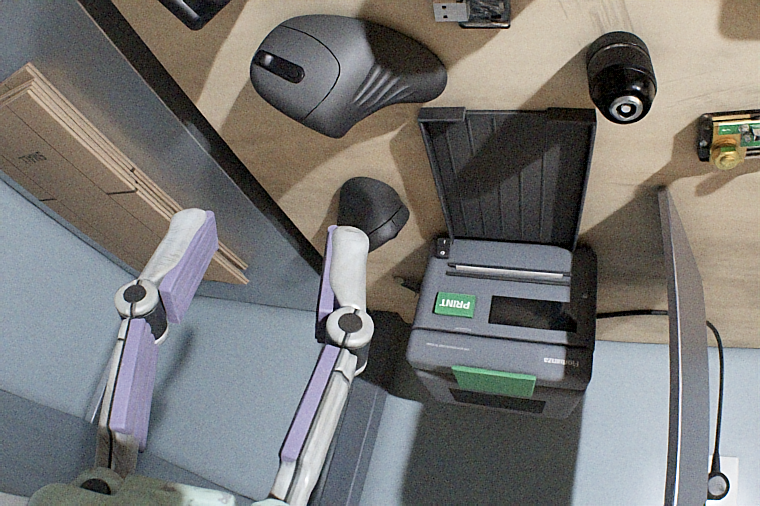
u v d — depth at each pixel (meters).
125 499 0.061
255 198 0.493
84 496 0.058
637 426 0.521
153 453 0.744
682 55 0.208
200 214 0.129
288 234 0.556
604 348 0.595
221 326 0.859
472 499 0.544
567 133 0.283
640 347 0.576
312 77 0.240
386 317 0.685
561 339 0.353
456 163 0.341
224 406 0.754
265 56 0.235
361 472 0.580
